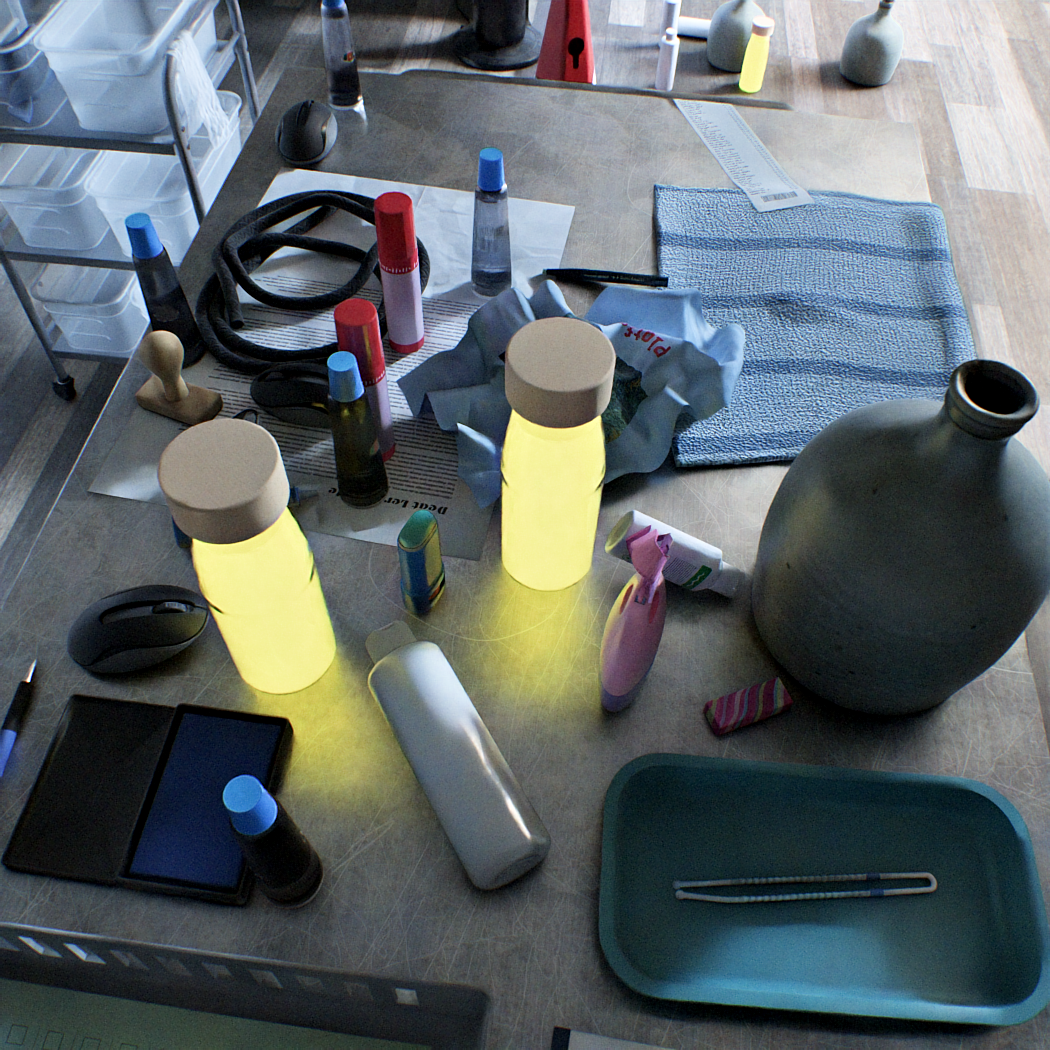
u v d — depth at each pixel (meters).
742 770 0.560
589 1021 0.505
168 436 0.737
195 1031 0.491
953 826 0.568
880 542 0.510
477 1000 0.468
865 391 0.782
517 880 0.548
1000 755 0.601
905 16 3.070
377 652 0.593
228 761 0.570
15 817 0.560
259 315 0.820
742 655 0.639
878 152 0.997
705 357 0.727
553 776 0.586
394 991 0.479
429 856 0.555
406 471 0.723
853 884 0.547
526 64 2.786
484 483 0.695
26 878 0.539
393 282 0.736
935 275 0.869
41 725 0.595
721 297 0.845
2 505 1.804
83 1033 0.488
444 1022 0.499
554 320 0.538
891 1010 0.484
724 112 1.031
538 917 0.536
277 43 2.845
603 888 0.518
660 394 0.716
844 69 2.796
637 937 0.527
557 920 0.536
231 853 0.538
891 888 0.546
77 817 0.558
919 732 0.609
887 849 0.560
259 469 0.469
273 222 0.885
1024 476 0.518
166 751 0.576
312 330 0.810
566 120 1.013
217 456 0.473
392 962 0.520
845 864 0.554
